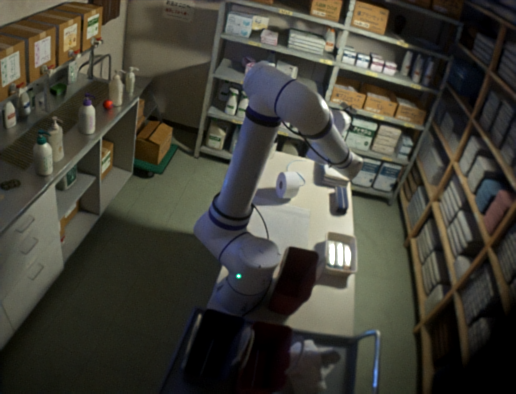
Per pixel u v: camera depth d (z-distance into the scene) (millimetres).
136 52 3779
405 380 1326
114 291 2063
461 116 2502
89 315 1866
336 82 3107
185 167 3344
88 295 2003
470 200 1692
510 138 1448
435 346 1368
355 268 1360
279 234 1620
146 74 3830
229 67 3291
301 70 3282
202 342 1038
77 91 2594
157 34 3634
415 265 2120
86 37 2417
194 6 3410
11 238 1468
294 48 2878
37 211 1659
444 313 1604
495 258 1203
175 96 3808
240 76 3139
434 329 1492
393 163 2870
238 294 1194
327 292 1298
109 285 2101
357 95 2789
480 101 1892
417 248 2283
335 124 1438
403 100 2865
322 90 3078
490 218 1419
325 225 1688
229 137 3654
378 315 1875
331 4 2639
